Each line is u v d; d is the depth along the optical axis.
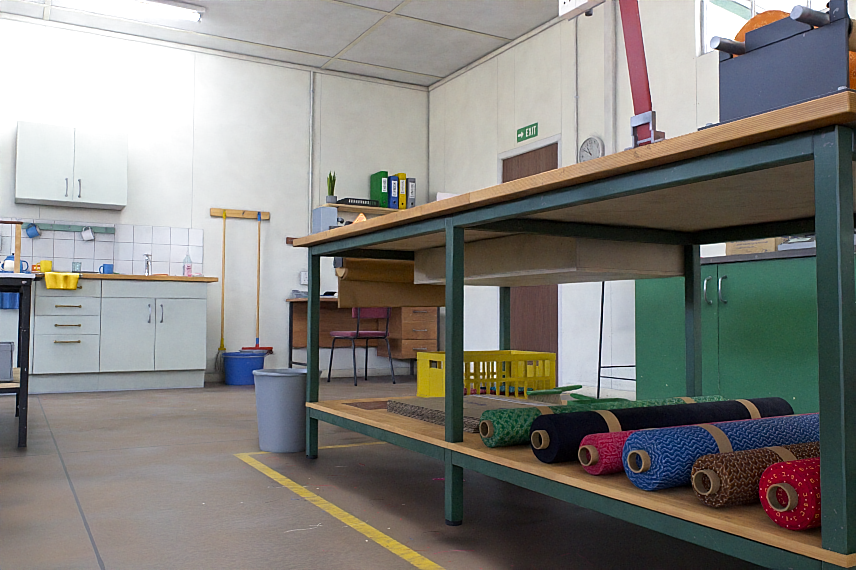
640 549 1.887
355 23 6.240
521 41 6.502
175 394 5.621
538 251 2.564
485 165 6.962
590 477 1.650
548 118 6.162
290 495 2.441
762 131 1.200
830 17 1.144
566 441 1.777
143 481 2.638
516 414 2.036
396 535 1.997
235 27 6.339
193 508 2.269
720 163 1.329
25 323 3.345
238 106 6.960
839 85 1.128
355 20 6.177
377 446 3.384
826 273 1.151
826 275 1.151
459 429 2.113
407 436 2.333
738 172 1.323
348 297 3.424
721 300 3.843
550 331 6.086
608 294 5.488
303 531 2.030
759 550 1.239
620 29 5.457
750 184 1.690
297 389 3.209
